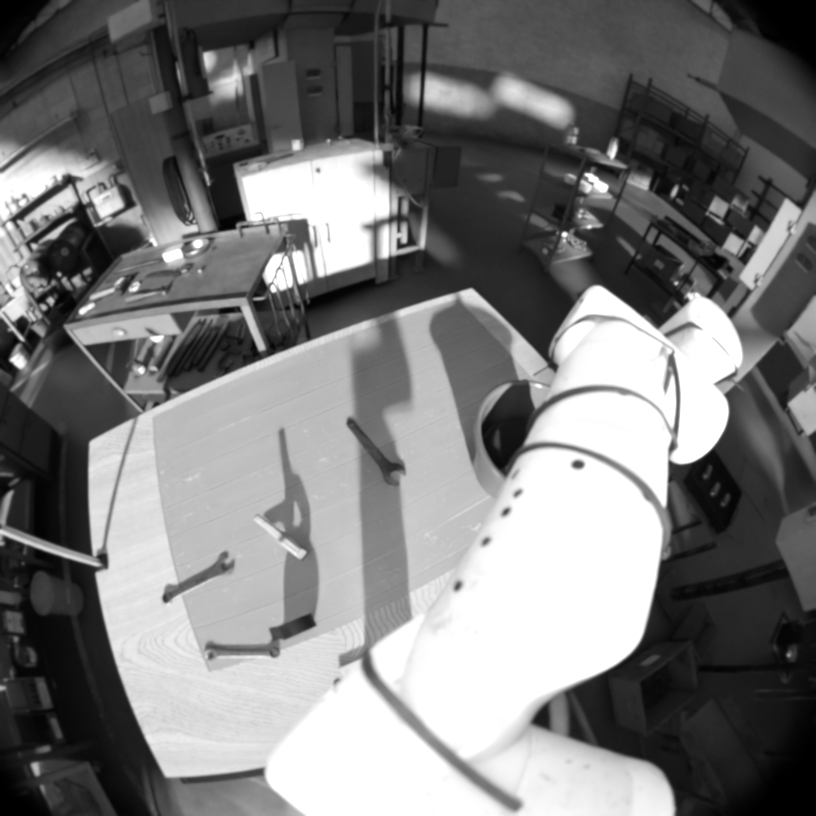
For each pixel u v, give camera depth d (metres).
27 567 1.008
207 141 2.503
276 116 1.589
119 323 1.078
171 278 1.203
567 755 0.066
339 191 1.839
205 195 1.558
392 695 0.087
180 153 1.240
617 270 3.141
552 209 2.723
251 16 0.853
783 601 0.938
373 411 1.070
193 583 0.725
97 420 1.865
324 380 1.138
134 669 0.543
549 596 0.094
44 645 0.870
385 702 0.089
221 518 0.850
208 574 0.746
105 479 0.881
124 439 0.978
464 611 0.110
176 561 0.761
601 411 0.158
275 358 1.197
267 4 0.819
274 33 1.214
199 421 1.033
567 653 0.084
